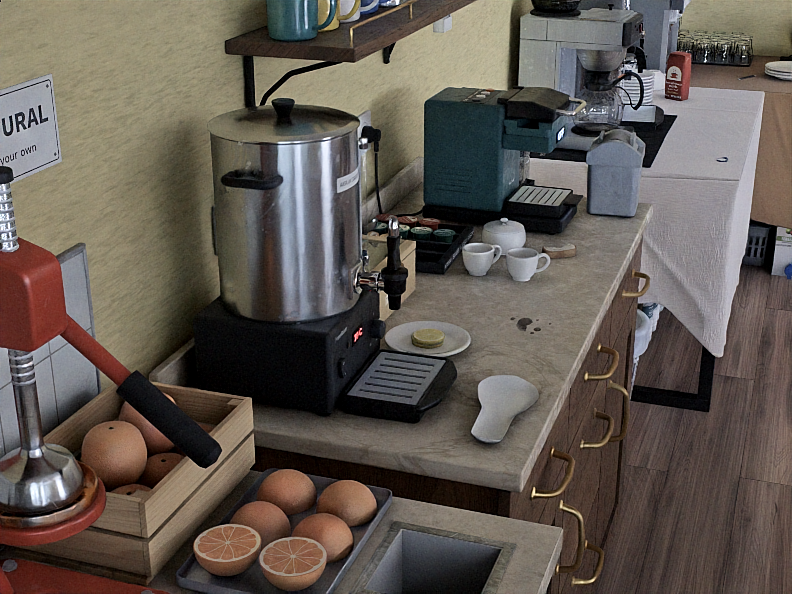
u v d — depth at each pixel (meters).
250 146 1.575
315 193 1.605
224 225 1.654
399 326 1.952
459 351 1.865
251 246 1.631
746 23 5.046
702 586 2.807
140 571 1.320
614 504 2.838
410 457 1.596
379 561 1.365
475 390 1.774
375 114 2.525
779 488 3.215
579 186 3.484
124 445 1.362
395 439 1.635
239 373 1.706
